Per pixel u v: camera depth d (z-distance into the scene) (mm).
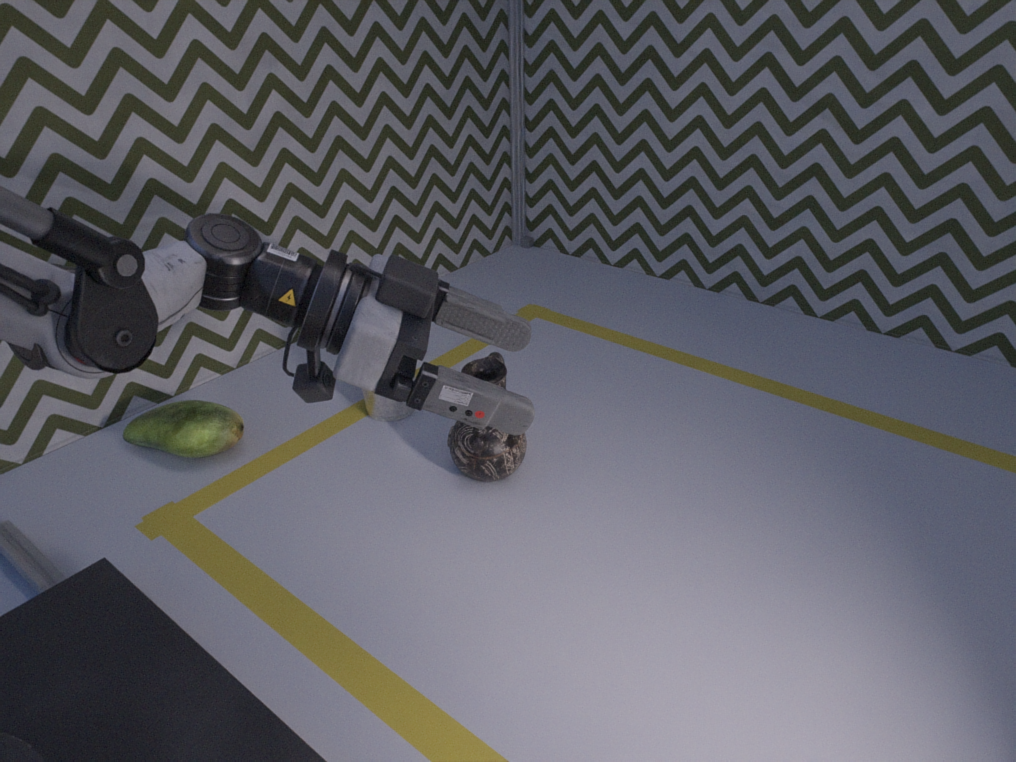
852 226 1017
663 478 773
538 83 1243
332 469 798
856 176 987
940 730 519
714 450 815
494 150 1281
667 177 1163
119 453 833
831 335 1051
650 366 983
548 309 1146
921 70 892
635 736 519
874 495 742
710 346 1029
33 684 535
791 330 1067
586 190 1270
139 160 816
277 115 932
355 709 543
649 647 586
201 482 783
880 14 895
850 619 606
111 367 384
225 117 879
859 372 958
